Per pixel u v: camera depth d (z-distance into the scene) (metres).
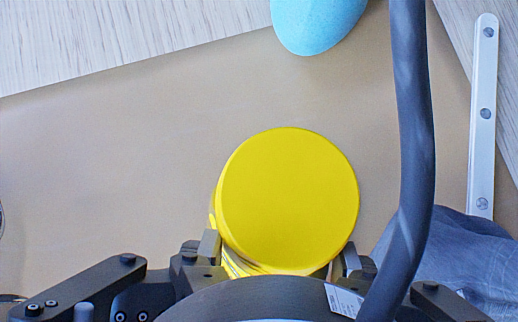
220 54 0.482
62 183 0.437
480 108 0.480
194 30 0.487
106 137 0.451
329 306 0.150
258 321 0.114
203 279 0.217
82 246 0.424
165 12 0.489
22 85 0.458
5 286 0.411
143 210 0.437
